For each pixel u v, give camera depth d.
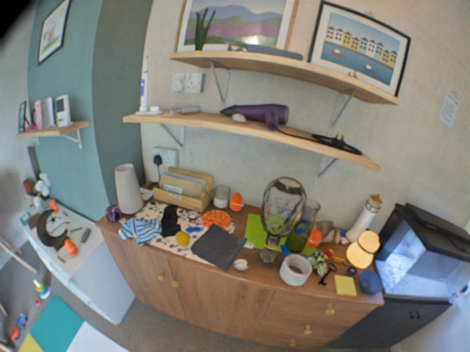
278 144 0.727
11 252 0.533
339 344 0.958
